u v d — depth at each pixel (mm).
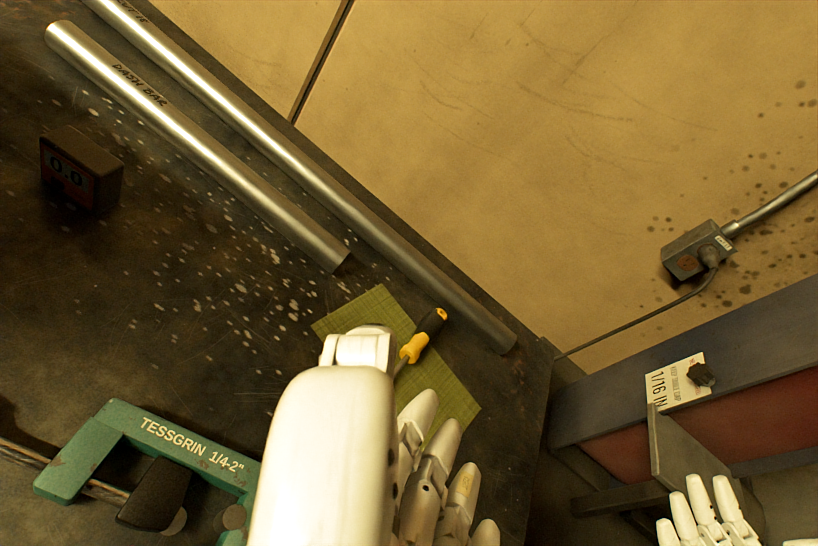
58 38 458
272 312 453
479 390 559
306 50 881
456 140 870
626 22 661
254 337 426
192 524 318
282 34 881
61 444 302
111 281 380
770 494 810
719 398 618
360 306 522
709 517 312
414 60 812
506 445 532
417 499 148
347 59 859
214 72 613
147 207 439
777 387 575
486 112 816
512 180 873
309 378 70
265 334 434
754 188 721
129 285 387
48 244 368
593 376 840
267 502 56
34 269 352
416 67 818
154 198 449
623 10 654
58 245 372
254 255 479
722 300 849
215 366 390
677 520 309
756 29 611
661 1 632
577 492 797
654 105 708
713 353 645
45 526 276
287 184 570
